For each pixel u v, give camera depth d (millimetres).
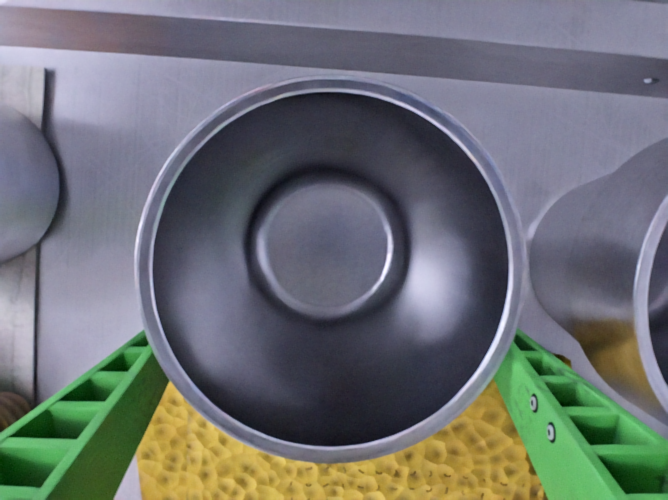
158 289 120
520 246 116
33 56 202
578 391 107
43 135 198
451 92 205
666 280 205
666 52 209
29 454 87
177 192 120
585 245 142
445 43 215
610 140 207
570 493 89
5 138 159
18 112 191
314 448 120
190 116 205
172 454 204
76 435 99
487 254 128
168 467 204
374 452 119
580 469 86
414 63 247
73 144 205
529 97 205
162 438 204
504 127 206
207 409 119
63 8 206
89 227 207
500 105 206
